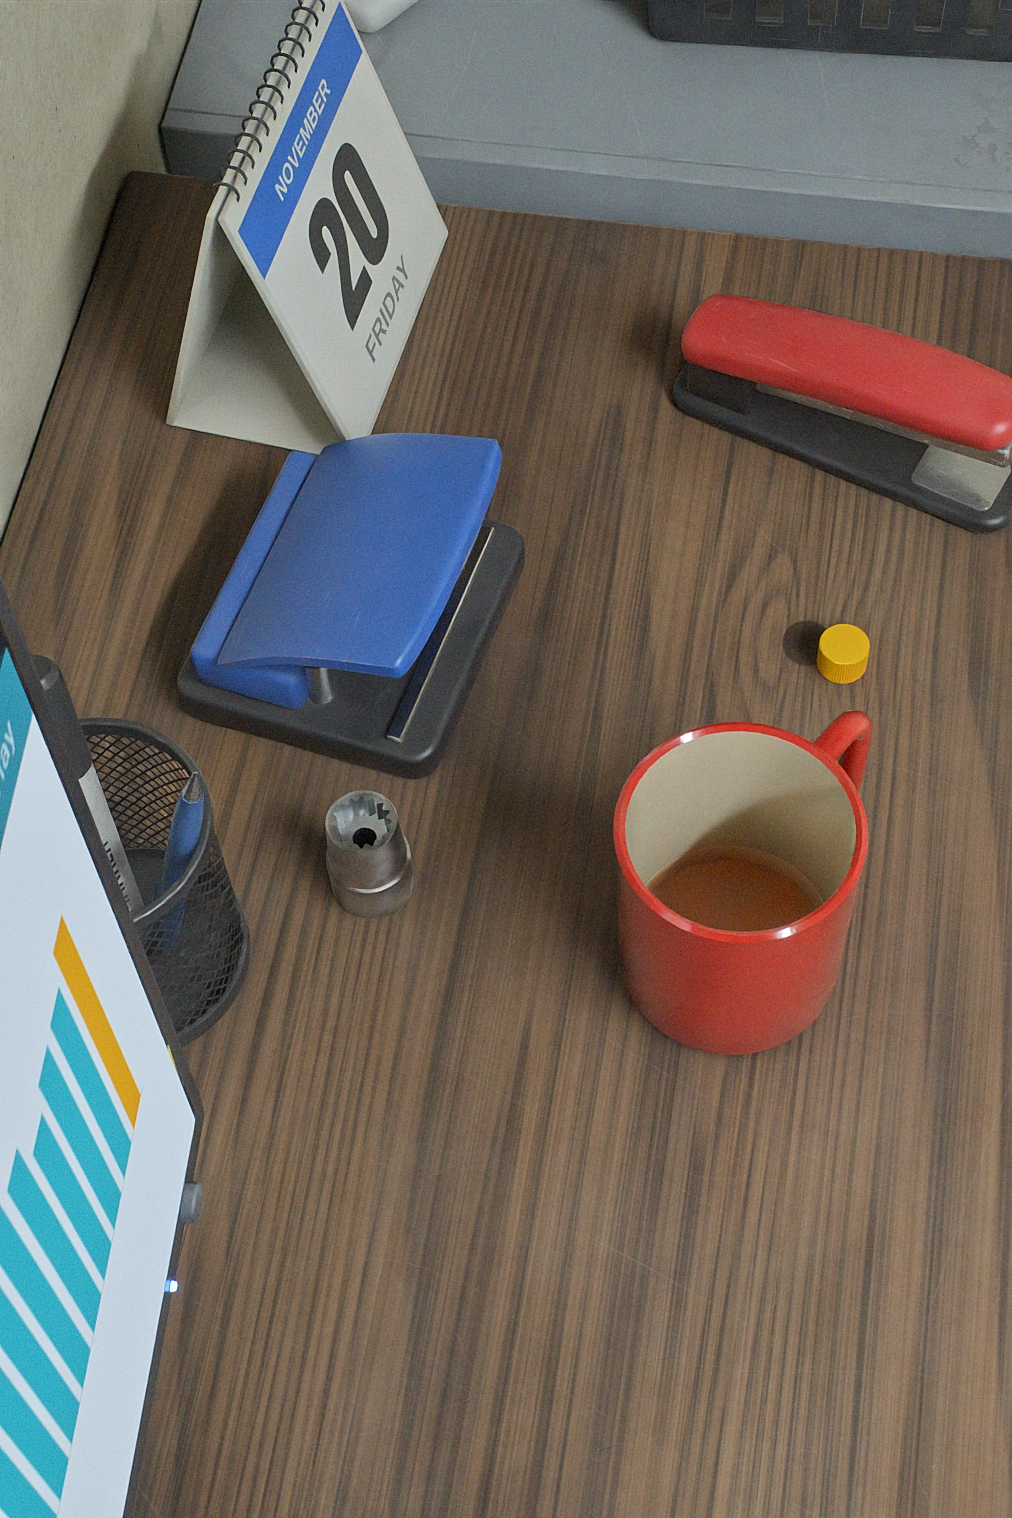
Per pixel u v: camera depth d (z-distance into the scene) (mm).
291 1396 761
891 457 943
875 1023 823
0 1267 493
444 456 871
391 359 977
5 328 925
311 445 961
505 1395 759
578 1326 770
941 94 1086
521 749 885
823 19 1107
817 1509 739
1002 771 875
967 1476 743
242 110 1091
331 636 834
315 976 838
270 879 859
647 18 1116
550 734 888
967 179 1058
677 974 769
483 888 855
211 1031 828
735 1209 789
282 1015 830
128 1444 622
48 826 506
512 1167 799
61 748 518
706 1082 813
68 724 755
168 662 909
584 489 948
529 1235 786
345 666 830
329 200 922
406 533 853
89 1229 565
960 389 894
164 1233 648
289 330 899
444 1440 752
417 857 862
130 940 592
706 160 1068
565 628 913
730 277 1005
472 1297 776
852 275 1004
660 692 897
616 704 895
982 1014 824
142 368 986
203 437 966
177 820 740
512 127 1081
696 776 795
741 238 1016
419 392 976
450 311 999
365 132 946
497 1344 768
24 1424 520
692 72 1097
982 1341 765
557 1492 743
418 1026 827
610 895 852
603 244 1016
